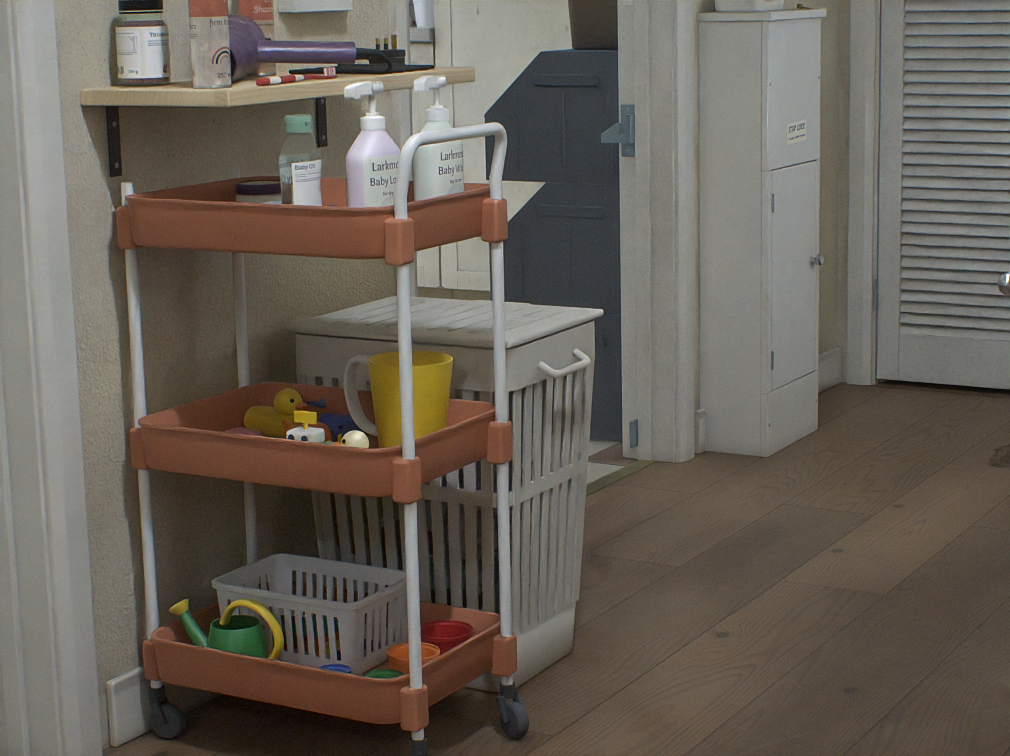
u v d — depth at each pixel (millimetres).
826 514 3879
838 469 4229
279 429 2827
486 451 2697
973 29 4808
